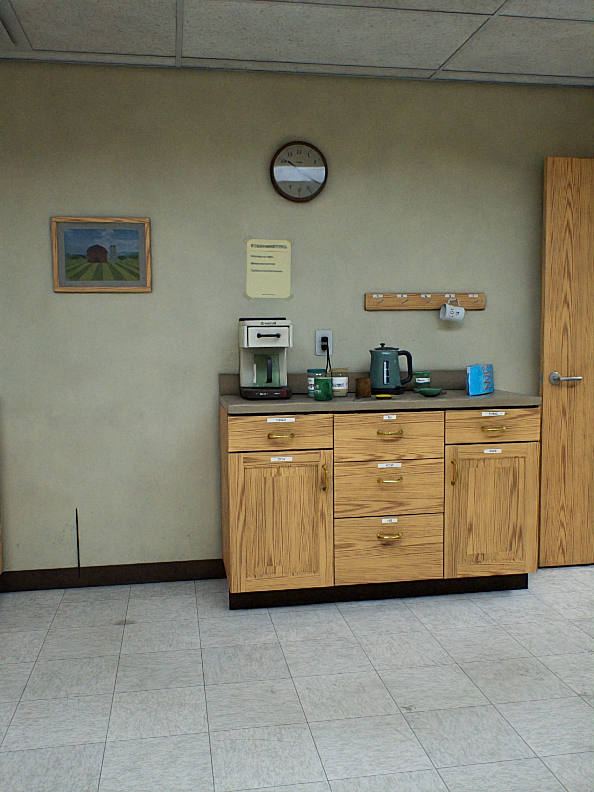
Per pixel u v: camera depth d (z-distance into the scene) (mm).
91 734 2241
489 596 3375
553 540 3756
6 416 3432
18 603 3349
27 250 3386
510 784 1971
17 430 3446
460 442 3257
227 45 3171
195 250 3510
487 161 3708
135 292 3481
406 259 3682
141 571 3593
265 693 2485
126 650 2837
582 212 3633
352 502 3199
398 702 2415
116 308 3473
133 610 3249
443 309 3695
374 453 3196
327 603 3309
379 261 3661
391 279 3678
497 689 2496
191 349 3546
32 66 3324
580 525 3774
